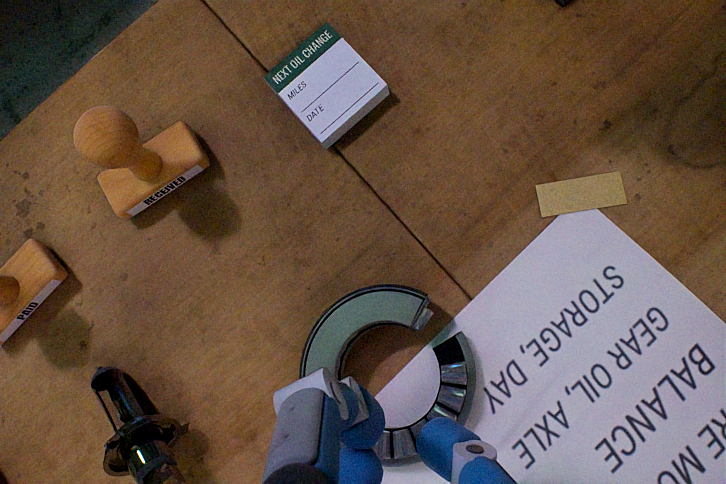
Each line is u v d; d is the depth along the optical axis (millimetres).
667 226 332
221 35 403
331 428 175
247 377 351
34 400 369
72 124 407
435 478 323
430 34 379
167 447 326
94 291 378
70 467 356
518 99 361
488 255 344
